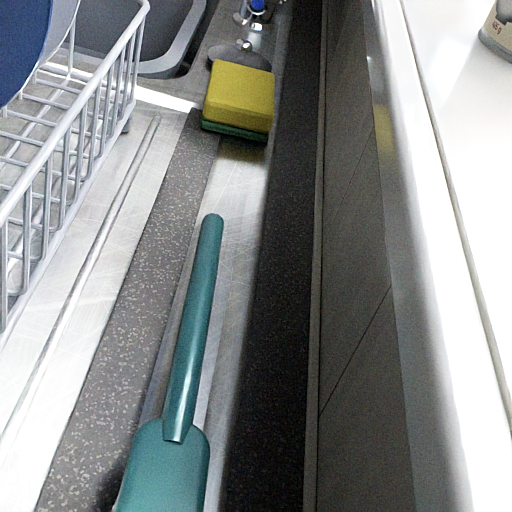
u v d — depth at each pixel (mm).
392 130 275
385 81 314
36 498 287
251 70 603
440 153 266
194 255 429
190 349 324
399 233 227
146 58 944
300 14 855
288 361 382
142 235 434
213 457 316
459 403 158
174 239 440
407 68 324
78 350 354
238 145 552
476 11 443
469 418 155
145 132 541
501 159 272
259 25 756
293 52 748
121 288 392
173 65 700
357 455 271
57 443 309
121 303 383
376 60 349
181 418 291
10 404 319
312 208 512
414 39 362
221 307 399
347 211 417
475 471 144
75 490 290
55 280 389
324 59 743
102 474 299
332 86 639
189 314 346
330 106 616
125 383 341
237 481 314
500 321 187
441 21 403
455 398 159
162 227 446
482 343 178
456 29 398
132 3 915
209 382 353
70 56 529
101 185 471
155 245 430
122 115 499
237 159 534
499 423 157
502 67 365
